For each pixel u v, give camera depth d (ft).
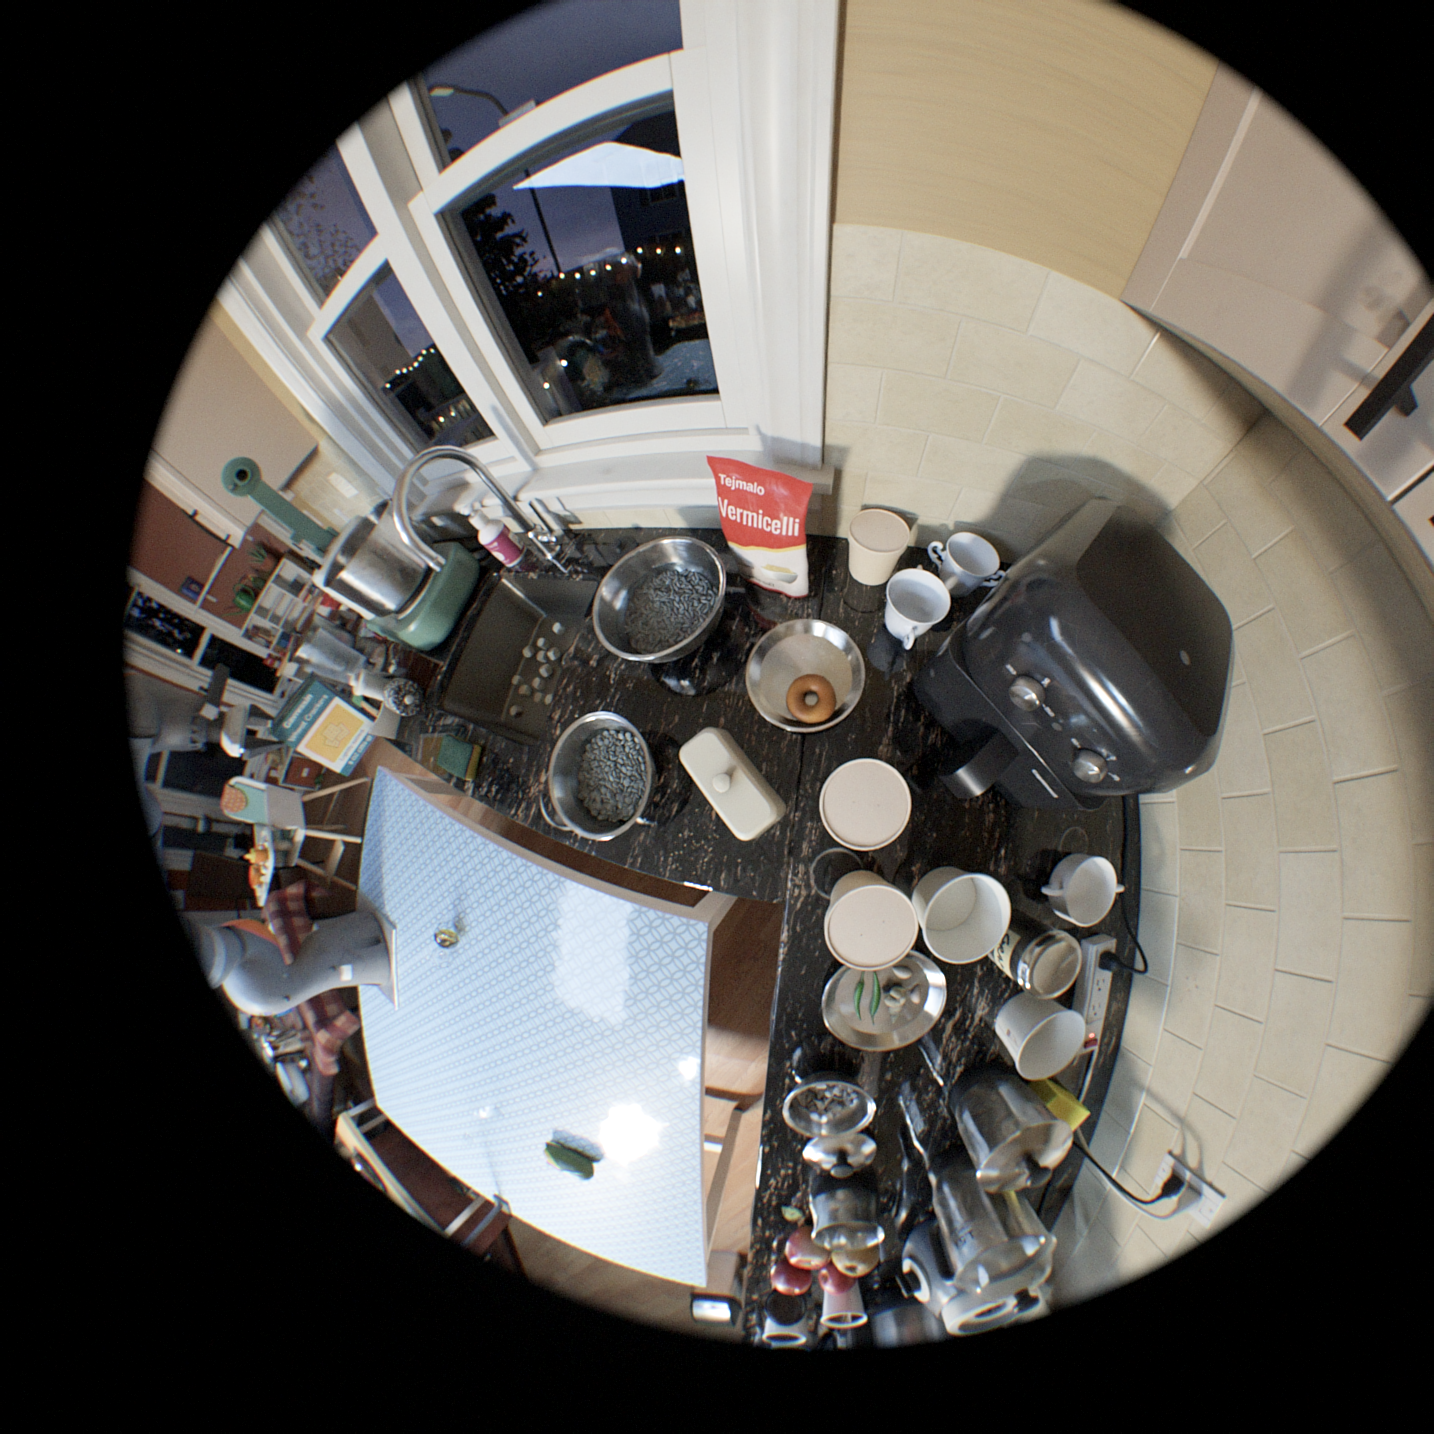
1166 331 0.532
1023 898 1.133
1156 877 1.014
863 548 1.536
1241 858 0.610
